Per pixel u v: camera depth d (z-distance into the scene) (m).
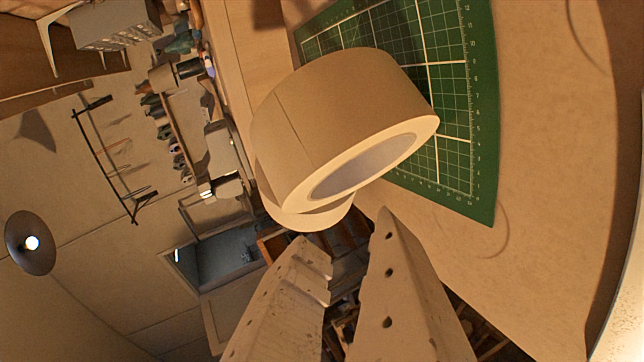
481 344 1.165
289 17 0.302
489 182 0.143
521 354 1.053
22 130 1.071
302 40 0.290
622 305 0.067
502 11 0.095
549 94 0.093
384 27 0.167
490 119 0.126
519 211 0.132
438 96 0.153
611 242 0.081
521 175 0.124
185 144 1.991
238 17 0.365
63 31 0.562
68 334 1.375
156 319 2.448
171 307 2.515
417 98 0.124
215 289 2.767
